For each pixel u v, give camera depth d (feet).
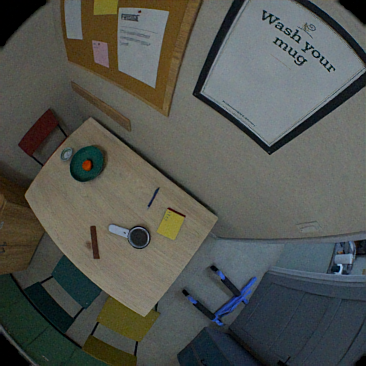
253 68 0.708
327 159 0.853
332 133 0.685
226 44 0.646
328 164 0.873
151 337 3.647
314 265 3.765
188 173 2.547
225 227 3.659
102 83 1.722
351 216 0.959
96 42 0.936
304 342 1.657
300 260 4.545
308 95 0.617
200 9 0.465
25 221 2.313
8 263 1.607
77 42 0.965
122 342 3.248
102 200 2.439
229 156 1.620
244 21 0.439
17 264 2.085
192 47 0.788
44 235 3.594
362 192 0.724
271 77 0.689
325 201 1.138
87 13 0.482
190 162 2.223
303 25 0.263
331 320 1.545
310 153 0.940
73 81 2.101
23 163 2.321
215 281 4.863
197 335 4.022
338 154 0.747
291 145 1.020
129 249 2.361
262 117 0.986
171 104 1.459
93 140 2.641
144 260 2.378
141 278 2.275
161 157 2.672
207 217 2.859
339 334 0.975
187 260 2.563
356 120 0.471
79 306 3.284
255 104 0.934
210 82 0.986
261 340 2.828
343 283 2.094
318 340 1.350
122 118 2.192
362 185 0.694
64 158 2.351
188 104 1.338
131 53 0.992
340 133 0.633
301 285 3.383
